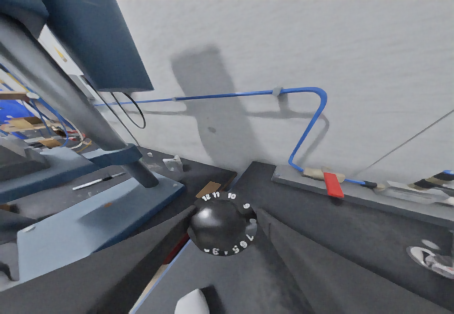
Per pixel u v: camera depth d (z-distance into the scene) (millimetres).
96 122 181
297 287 107
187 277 116
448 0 100
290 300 100
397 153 184
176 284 112
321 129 210
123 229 219
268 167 294
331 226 155
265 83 202
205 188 351
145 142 662
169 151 591
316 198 198
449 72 121
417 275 110
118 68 164
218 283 112
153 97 365
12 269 194
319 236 145
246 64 197
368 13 120
